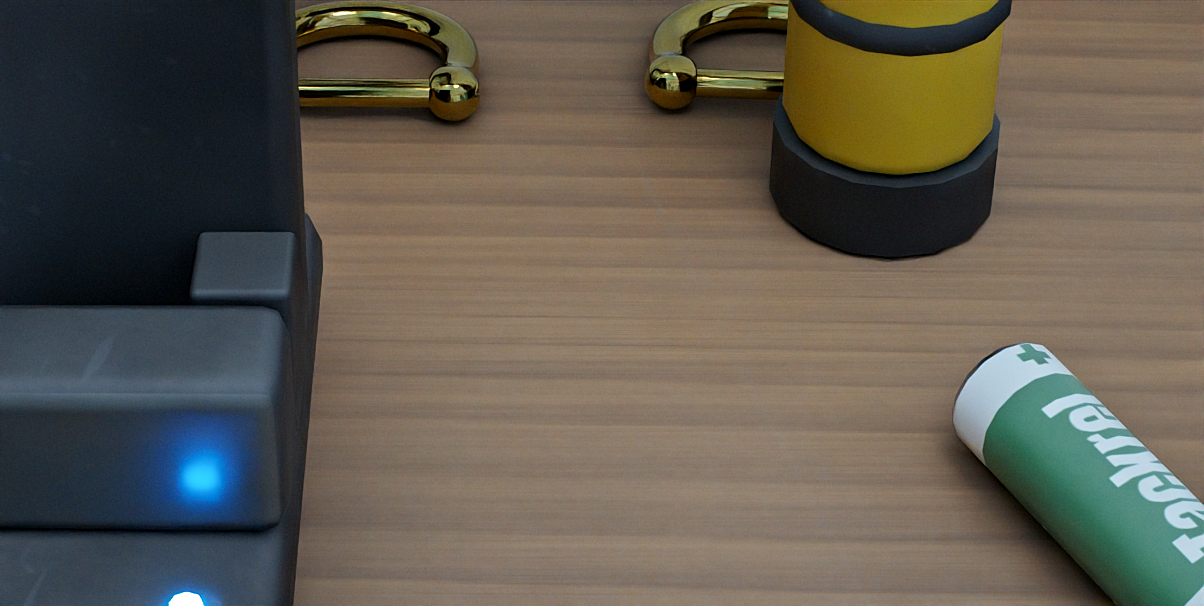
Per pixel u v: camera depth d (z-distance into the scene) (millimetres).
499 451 346
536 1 422
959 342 363
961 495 341
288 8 308
